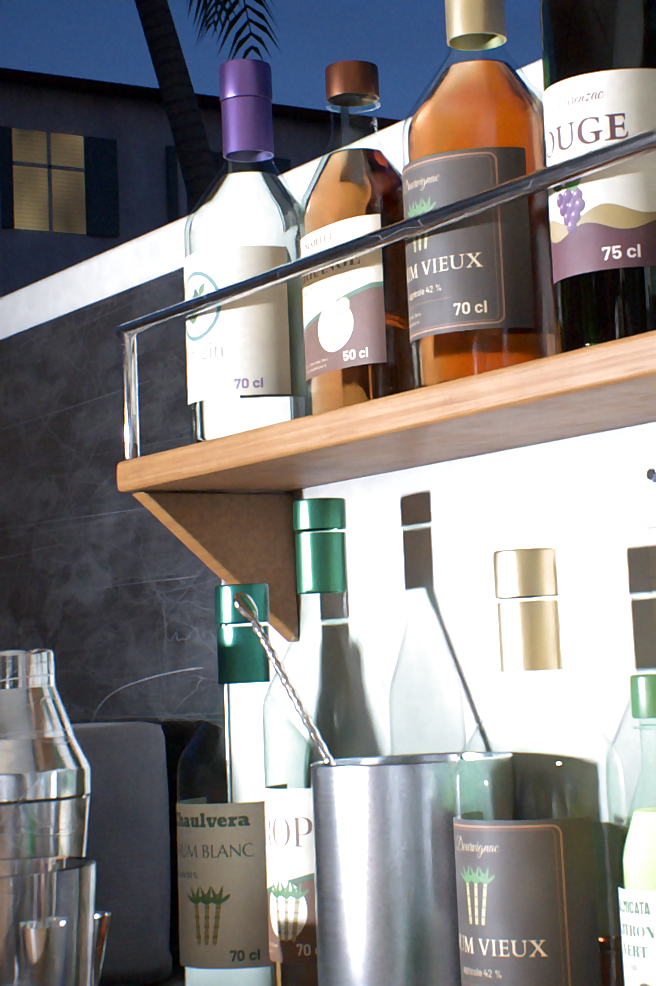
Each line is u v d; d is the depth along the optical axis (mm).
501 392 973
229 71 1307
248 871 1227
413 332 1076
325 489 1334
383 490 1277
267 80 1313
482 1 1099
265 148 1304
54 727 1196
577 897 985
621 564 1083
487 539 1184
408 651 1247
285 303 1263
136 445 1311
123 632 1563
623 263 954
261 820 1232
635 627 1072
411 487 1251
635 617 1072
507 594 1034
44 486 1695
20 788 1169
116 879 1371
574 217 969
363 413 1073
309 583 1203
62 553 1660
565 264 973
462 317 1050
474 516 1195
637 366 891
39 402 1710
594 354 916
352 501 1306
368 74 1203
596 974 983
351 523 1306
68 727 1208
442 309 1056
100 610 1598
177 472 1245
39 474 1704
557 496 1131
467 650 1196
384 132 1293
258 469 1211
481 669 1184
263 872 1228
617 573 1086
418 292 1071
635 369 892
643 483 1071
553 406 976
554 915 982
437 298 1059
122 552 1570
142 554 1542
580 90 972
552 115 987
